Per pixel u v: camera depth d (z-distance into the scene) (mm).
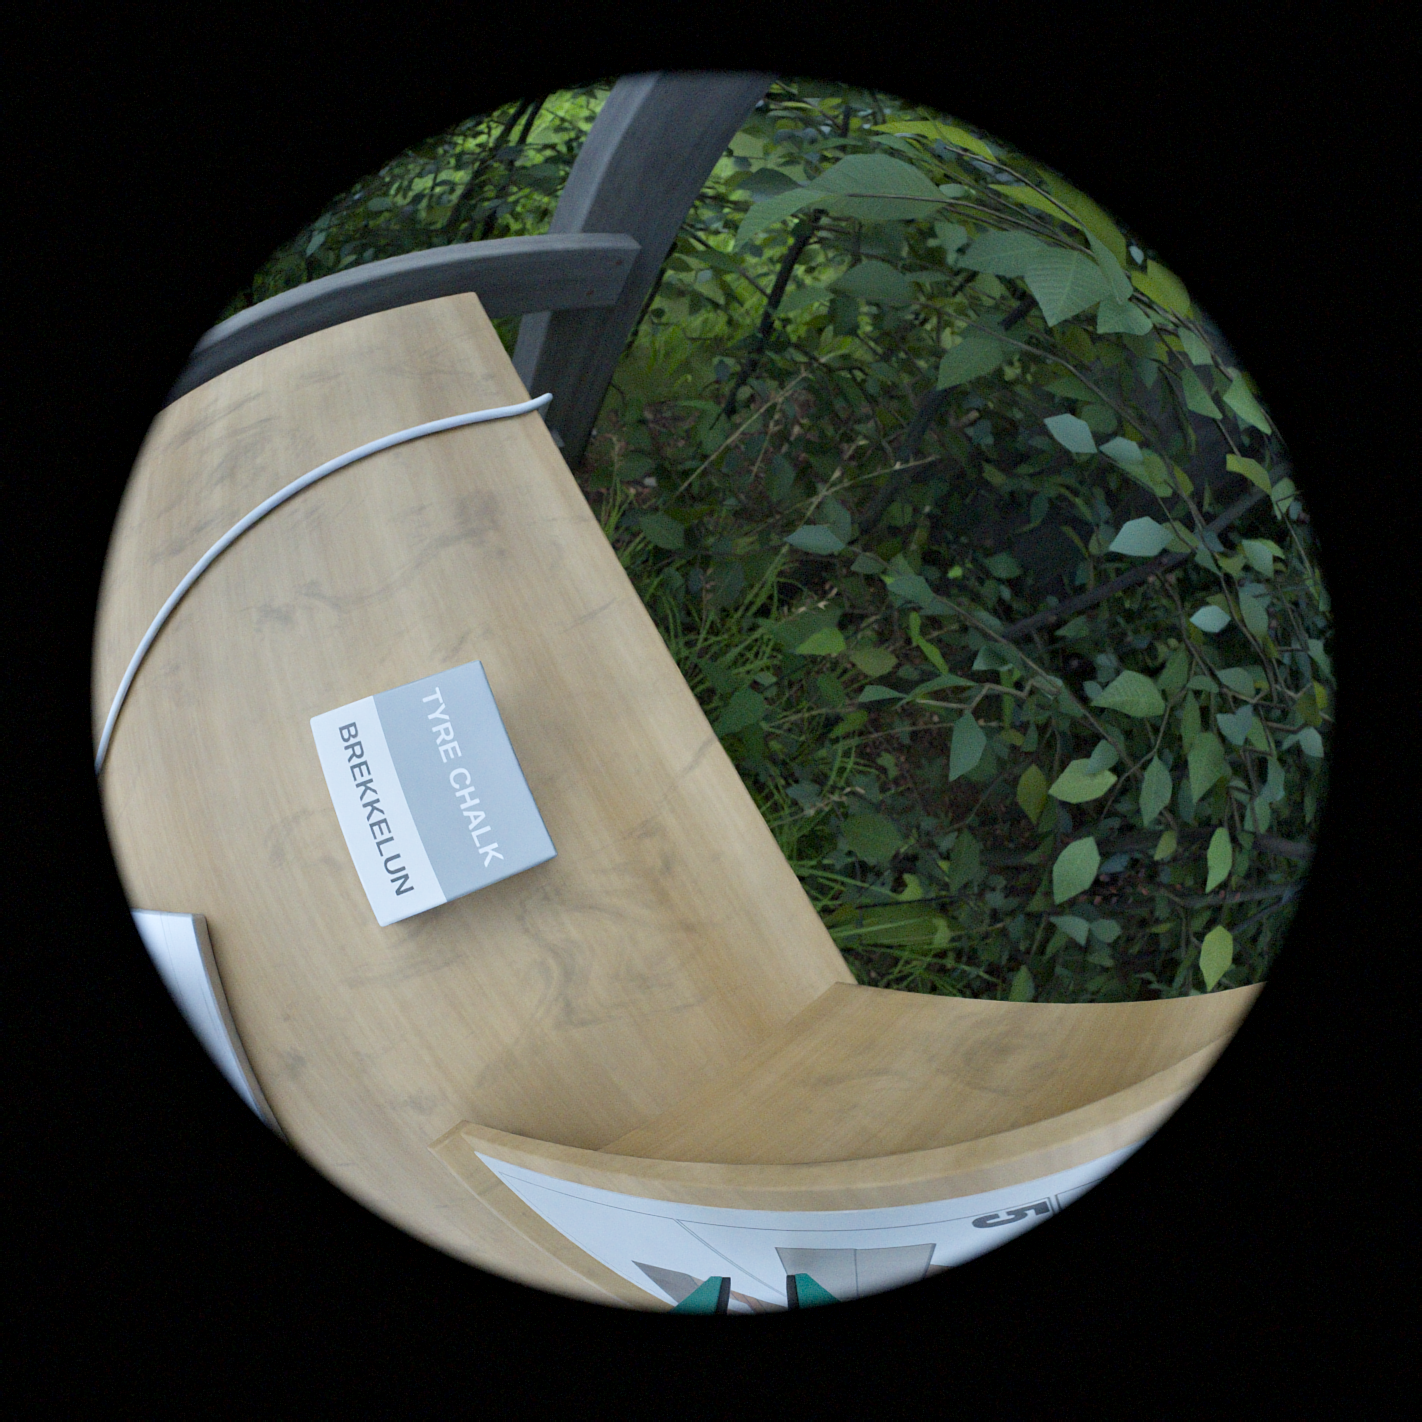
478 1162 129
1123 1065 83
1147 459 262
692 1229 85
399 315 247
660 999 199
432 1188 128
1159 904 458
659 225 446
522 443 254
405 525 217
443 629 211
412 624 206
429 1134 141
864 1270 66
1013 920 800
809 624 875
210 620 164
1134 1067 80
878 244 564
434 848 158
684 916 215
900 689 950
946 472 1241
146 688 140
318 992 145
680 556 835
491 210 589
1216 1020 68
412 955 167
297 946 148
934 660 802
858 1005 199
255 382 195
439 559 219
